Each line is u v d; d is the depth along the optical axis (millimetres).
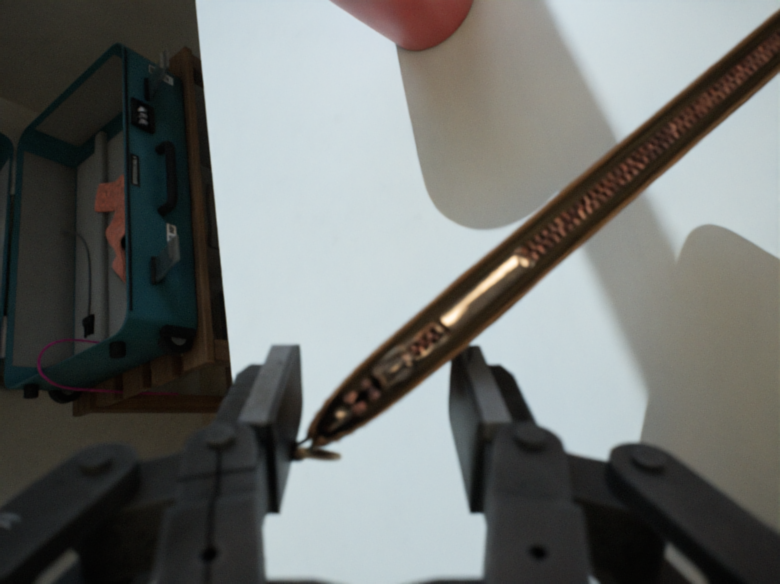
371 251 415
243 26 566
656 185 309
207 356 849
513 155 363
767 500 255
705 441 273
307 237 456
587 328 315
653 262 302
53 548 73
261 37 545
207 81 584
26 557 69
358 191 434
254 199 503
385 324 395
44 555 72
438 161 396
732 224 284
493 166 370
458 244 374
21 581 69
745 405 267
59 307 1069
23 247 1050
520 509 71
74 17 1129
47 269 1075
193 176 960
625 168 130
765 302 270
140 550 88
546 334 328
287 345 131
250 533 67
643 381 294
